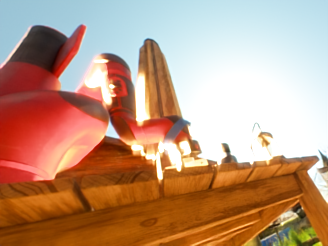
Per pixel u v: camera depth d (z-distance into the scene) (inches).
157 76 38.84
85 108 14.68
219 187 14.51
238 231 28.81
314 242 218.56
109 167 75.44
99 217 9.48
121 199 9.91
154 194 11.00
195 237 21.87
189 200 12.48
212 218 12.45
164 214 11.12
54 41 17.44
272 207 25.49
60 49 18.56
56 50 17.07
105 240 9.01
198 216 12.06
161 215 11.00
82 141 16.23
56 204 8.04
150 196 10.98
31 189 7.24
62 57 15.26
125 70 25.01
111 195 9.25
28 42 15.75
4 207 6.95
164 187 10.93
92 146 18.15
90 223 9.15
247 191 15.53
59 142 12.34
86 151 18.17
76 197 8.36
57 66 15.45
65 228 8.59
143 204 10.91
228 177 13.75
